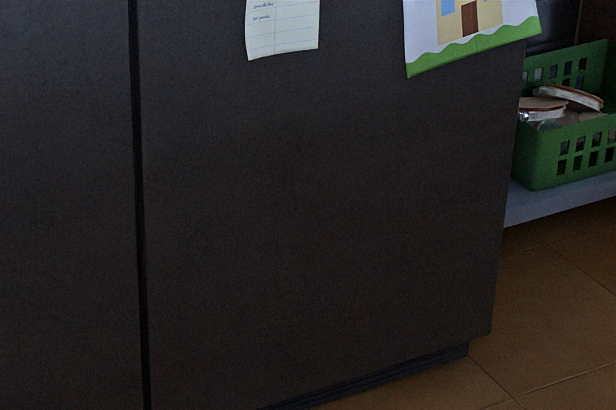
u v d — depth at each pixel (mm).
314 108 1770
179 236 1777
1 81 1564
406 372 2148
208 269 1824
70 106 1617
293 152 1790
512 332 2297
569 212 2621
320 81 1753
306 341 1963
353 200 1873
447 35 1800
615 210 2621
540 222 2594
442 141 1889
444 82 1840
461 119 1885
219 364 1914
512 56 1869
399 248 1953
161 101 1667
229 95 1704
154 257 1776
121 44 1606
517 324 2316
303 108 1762
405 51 1782
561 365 2215
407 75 1798
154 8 1602
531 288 2406
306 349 1971
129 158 1687
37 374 1788
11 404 1793
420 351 2074
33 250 1693
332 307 1953
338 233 1890
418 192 1916
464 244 2004
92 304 1771
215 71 1679
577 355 2236
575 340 2271
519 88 1902
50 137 1626
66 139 1636
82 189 1680
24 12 1535
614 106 2626
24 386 1788
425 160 1893
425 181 1912
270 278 1877
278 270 1877
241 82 1703
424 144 1878
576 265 2465
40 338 1762
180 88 1669
